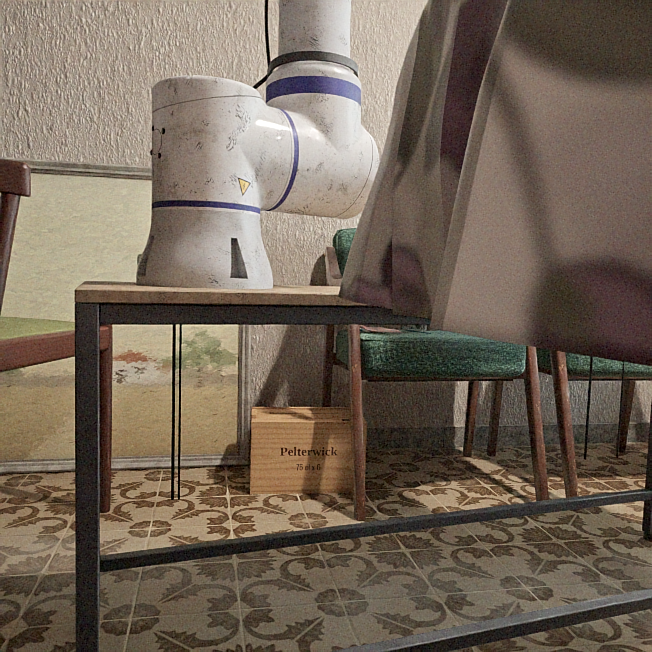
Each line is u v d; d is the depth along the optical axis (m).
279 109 0.918
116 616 1.133
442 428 2.316
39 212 1.945
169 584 1.252
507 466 2.111
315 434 1.777
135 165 2.026
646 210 0.114
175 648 1.043
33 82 1.944
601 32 0.116
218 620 1.129
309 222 2.157
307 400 2.215
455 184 0.187
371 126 2.168
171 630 1.094
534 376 1.773
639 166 0.114
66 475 1.886
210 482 1.860
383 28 2.145
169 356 2.007
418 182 0.227
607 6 0.115
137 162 2.027
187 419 2.011
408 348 1.671
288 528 1.543
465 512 1.342
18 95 1.940
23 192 1.170
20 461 1.901
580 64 0.117
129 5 1.979
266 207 0.940
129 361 1.982
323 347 2.208
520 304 0.120
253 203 0.870
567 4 0.119
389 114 2.177
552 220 0.118
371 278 0.296
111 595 1.205
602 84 0.115
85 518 0.685
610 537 1.551
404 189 0.239
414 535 1.524
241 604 1.185
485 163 0.122
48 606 1.160
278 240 2.141
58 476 1.875
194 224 0.823
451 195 0.189
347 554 1.410
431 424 2.318
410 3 2.155
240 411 2.039
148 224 2.010
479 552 1.442
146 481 1.853
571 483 1.735
